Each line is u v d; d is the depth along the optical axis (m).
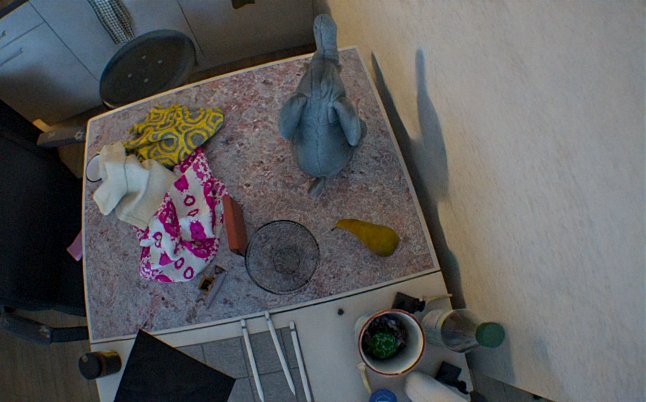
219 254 0.678
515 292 0.436
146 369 0.602
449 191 0.608
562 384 0.333
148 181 0.696
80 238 0.947
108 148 0.696
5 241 0.712
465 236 0.580
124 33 1.208
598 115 0.229
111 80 0.995
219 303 0.646
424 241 0.669
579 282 0.295
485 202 0.480
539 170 0.334
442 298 0.632
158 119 0.776
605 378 0.253
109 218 0.714
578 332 0.301
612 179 0.229
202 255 0.657
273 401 0.581
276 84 0.807
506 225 0.432
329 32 0.537
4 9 0.867
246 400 0.582
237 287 0.655
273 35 1.594
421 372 0.570
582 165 0.264
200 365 0.605
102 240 0.697
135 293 0.656
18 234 0.758
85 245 0.694
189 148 0.731
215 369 0.602
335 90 0.550
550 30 0.253
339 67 0.594
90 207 0.725
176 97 0.812
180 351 0.615
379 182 0.714
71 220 0.985
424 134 0.661
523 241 0.396
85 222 0.713
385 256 0.626
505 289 0.465
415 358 0.448
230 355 0.612
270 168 0.734
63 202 0.948
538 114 0.312
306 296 0.645
